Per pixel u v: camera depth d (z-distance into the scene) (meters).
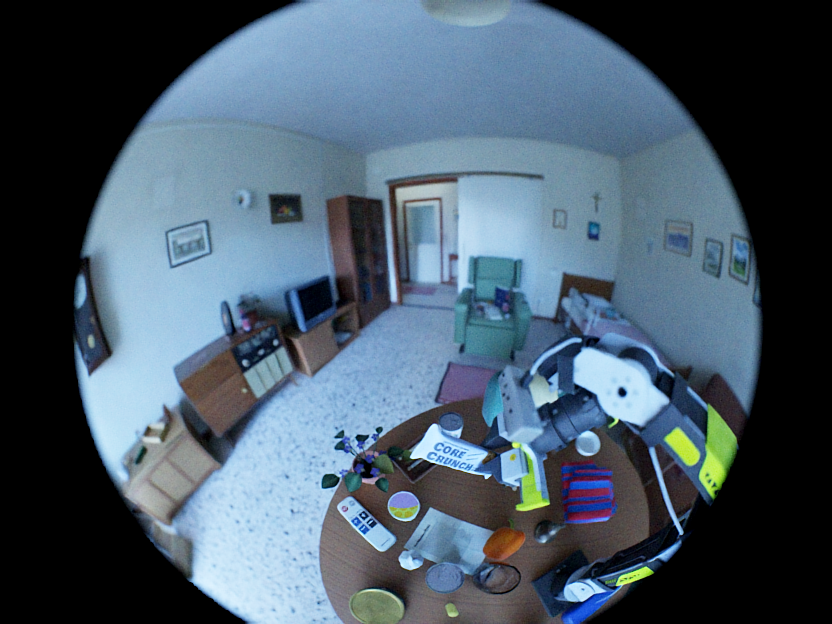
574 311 2.097
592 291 2.321
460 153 2.235
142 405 0.411
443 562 0.218
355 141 2.061
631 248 1.617
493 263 2.249
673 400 0.061
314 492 0.871
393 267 3.431
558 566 0.135
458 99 1.174
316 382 1.856
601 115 0.667
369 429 1.376
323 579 0.156
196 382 0.780
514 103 1.071
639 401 0.090
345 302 2.411
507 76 0.685
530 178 2.039
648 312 1.352
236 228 1.213
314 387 1.787
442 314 3.276
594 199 1.813
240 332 1.270
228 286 1.266
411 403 1.618
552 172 1.906
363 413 1.520
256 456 1.007
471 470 0.242
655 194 0.863
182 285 0.834
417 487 0.417
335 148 2.018
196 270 0.938
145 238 0.407
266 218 1.488
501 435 0.240
